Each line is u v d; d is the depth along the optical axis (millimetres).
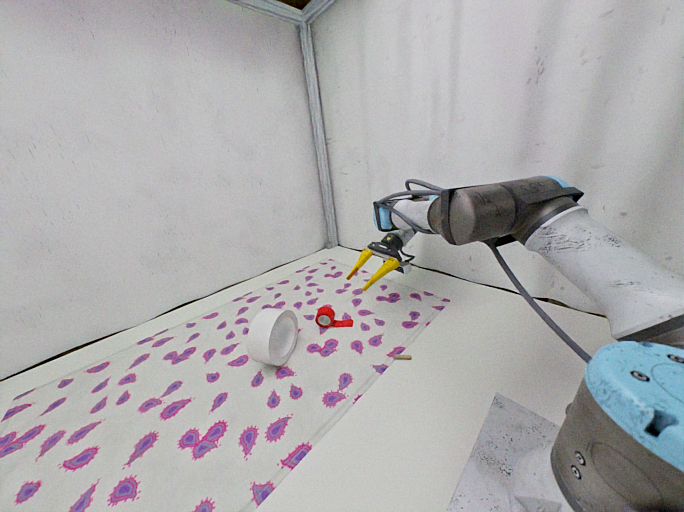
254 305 661
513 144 483
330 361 440
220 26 629
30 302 503
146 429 353
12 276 478
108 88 514
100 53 493
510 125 476
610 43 355
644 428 120
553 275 519
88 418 380
